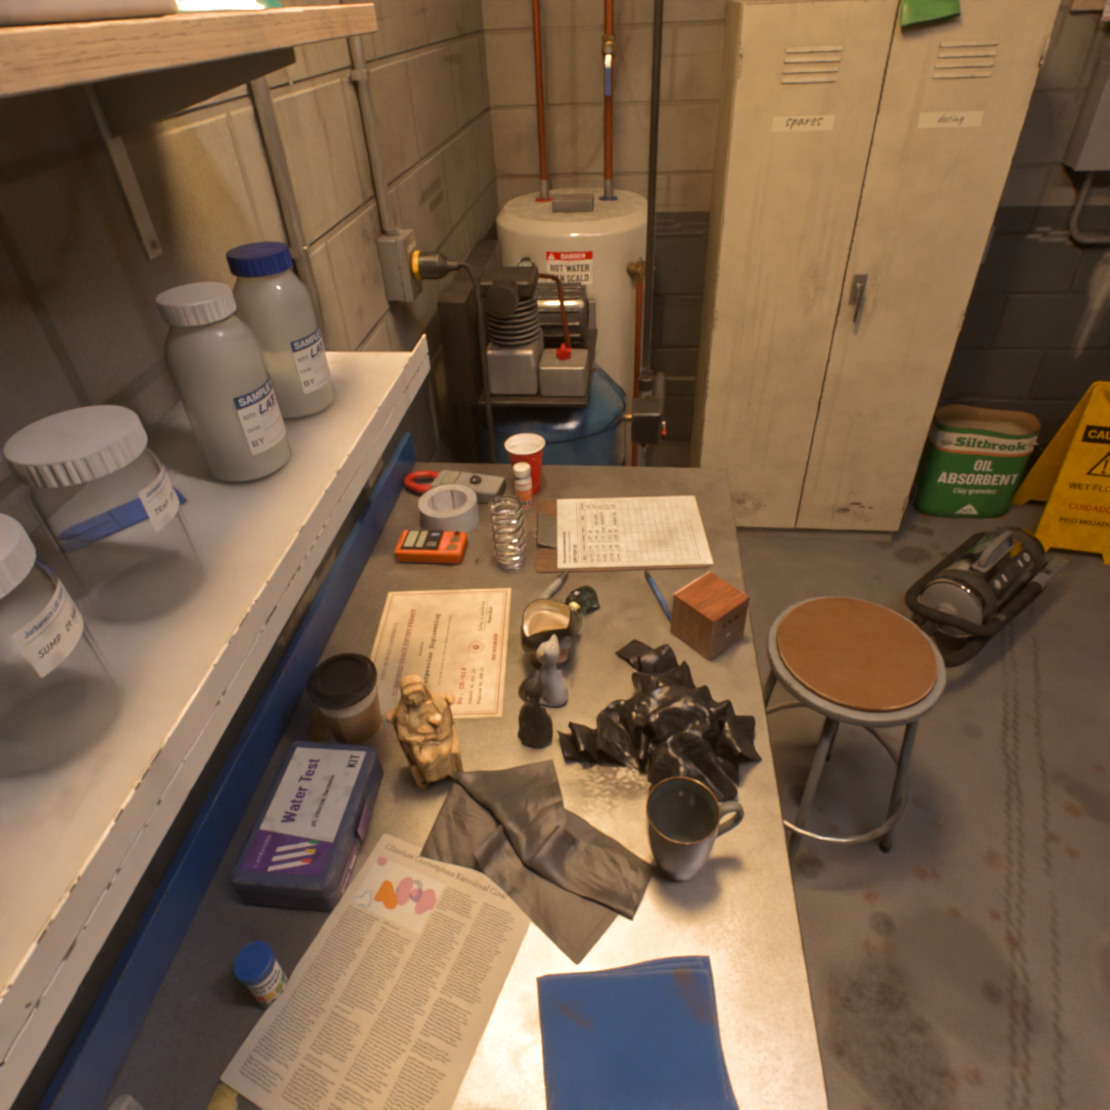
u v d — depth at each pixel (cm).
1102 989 152.5
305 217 107.8
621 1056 69.4
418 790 94.1
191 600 52.6
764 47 183.2
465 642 115.1
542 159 216.9
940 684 143.2
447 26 181.3
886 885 171.5
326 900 80.2
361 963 77.4
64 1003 33.1
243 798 91.8
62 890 35.6
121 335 70.2
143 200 72.1
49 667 38.5
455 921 80.6
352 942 79.2
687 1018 71.5
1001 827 182.0
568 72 226.5
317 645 112.2
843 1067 143.2
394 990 75.2
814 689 142.0
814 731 207.3
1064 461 251.6
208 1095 68.6
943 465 272.6
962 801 188.1
